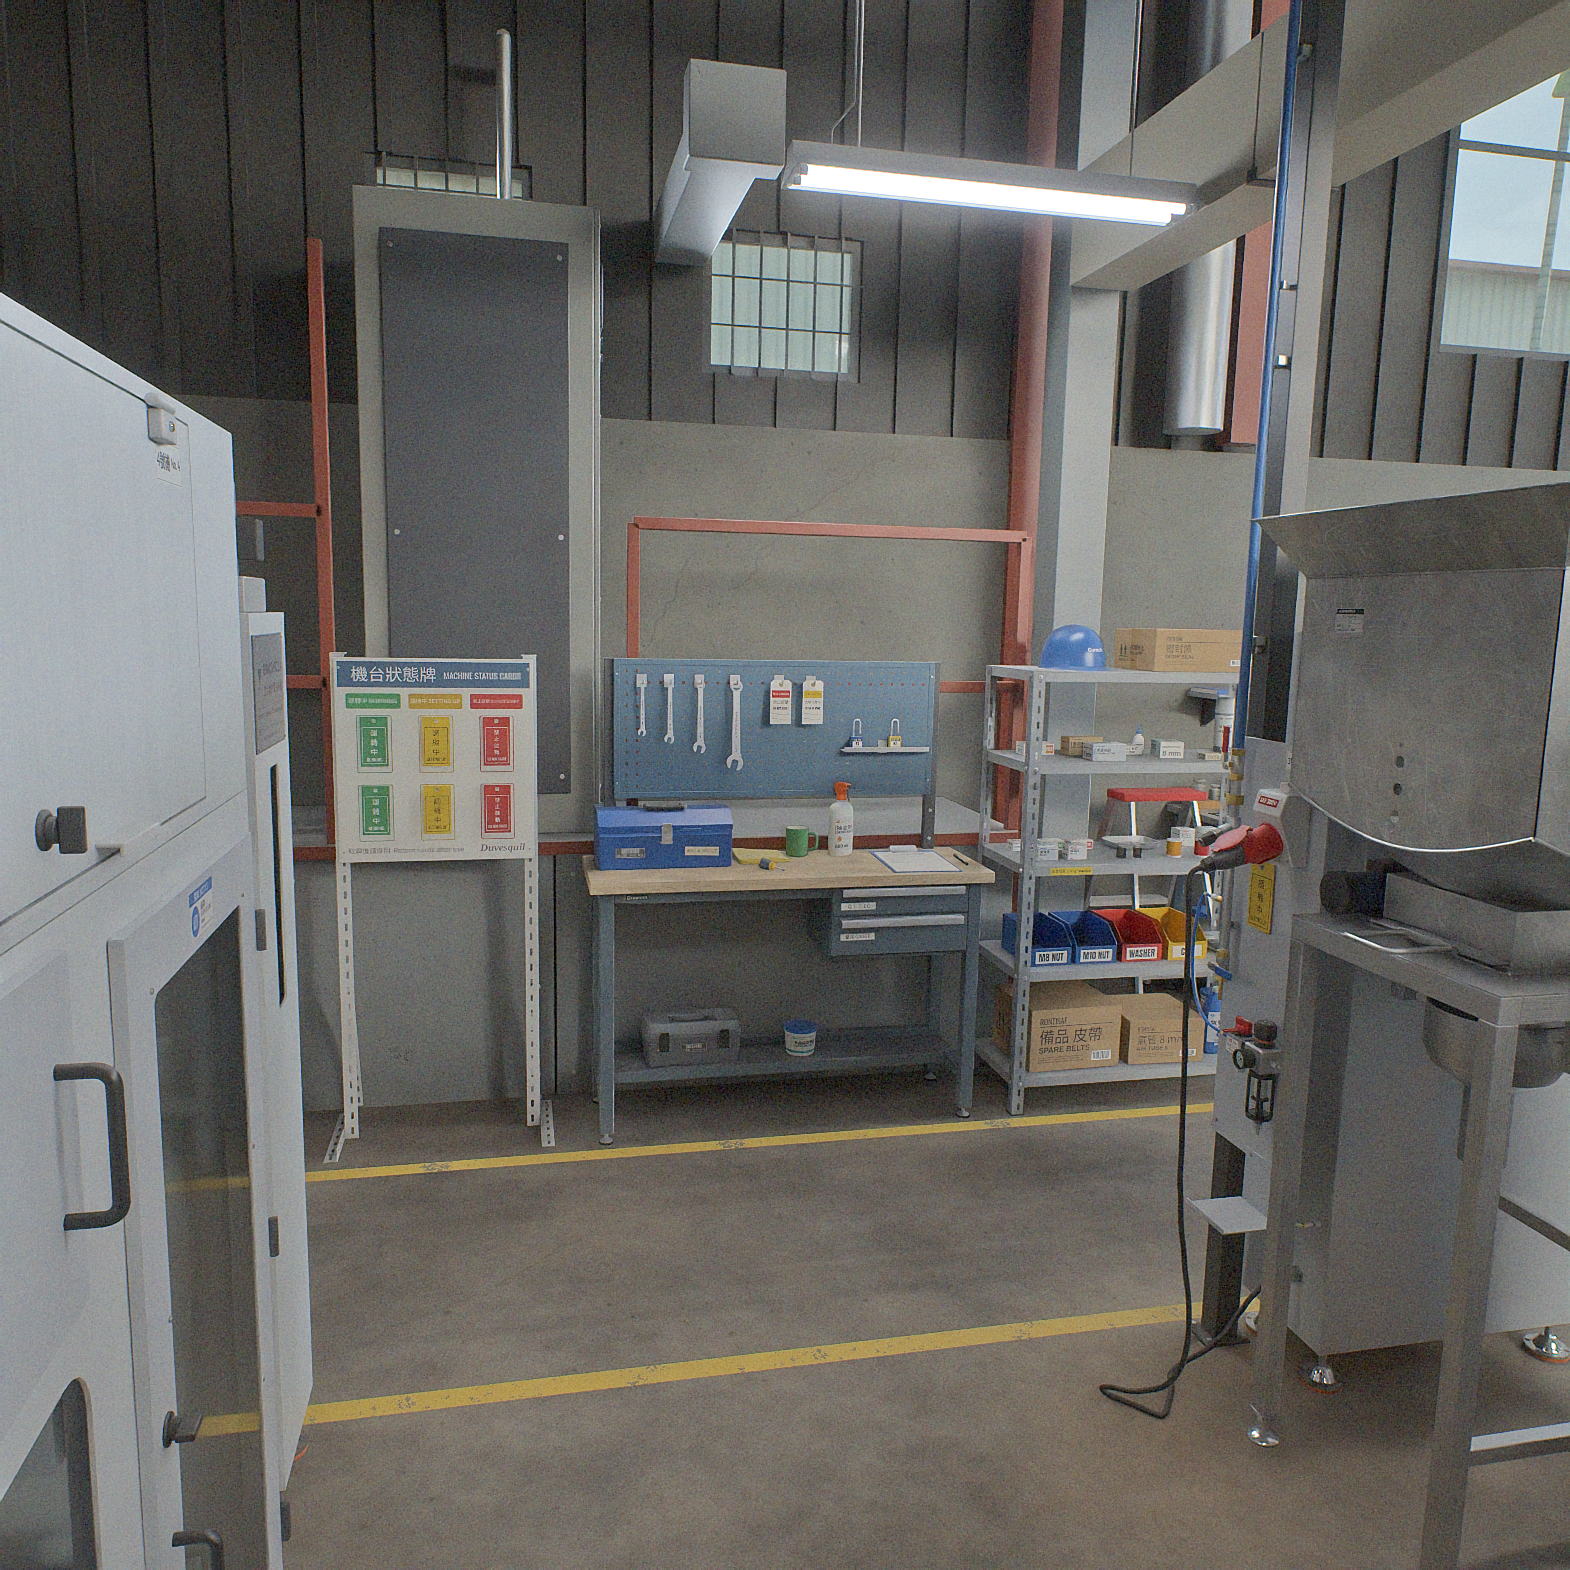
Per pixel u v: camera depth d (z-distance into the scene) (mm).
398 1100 4010
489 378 3836
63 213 4172
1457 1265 1924
